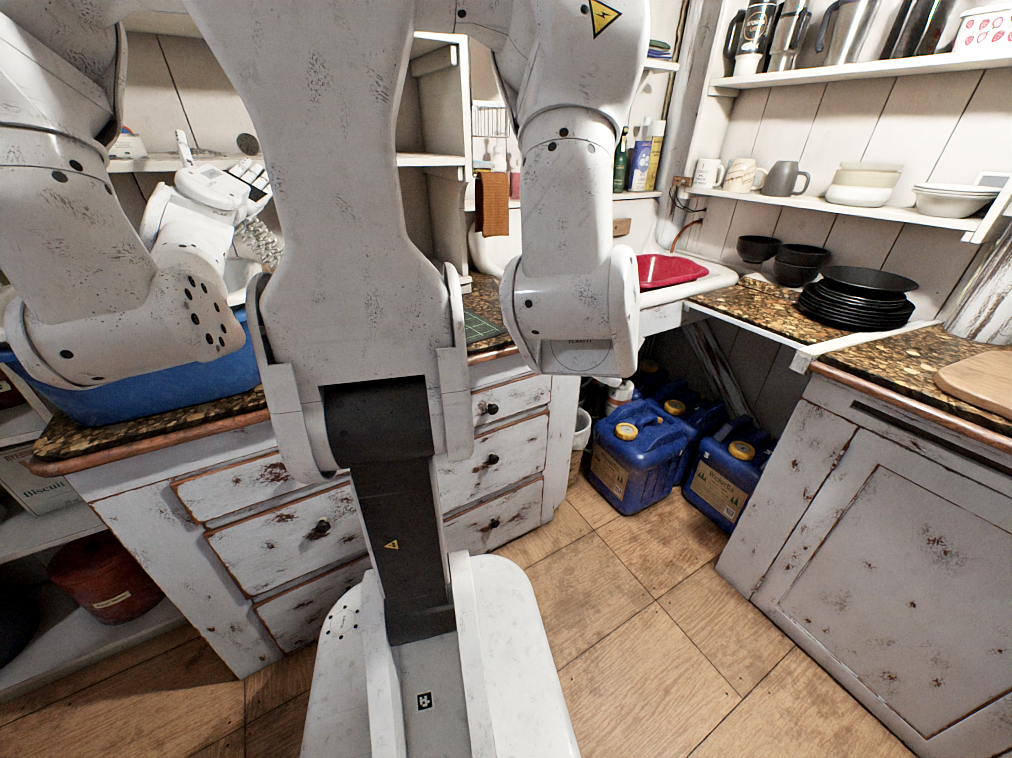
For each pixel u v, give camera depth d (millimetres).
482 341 984
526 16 332
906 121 1083
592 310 350
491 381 1073
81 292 311
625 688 1122
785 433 1076
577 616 1288
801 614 1187
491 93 1286
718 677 1149
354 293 397
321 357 416
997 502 756
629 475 1515
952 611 867
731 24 1264
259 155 933
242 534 890
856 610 1045
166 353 351
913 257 1143
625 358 391
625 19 303
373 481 505
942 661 908
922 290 1145
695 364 1894
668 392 1762
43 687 1103
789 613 1222
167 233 502
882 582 973
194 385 711
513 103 408
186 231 517
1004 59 839
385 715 624
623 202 1643
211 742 1010
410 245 417
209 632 987
